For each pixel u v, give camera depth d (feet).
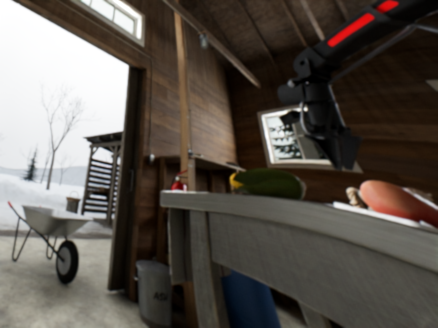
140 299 5.484
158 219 7.475
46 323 4.677
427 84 9.195
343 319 1.025
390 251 0.896
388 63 10.005
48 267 7.437
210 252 1.425
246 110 13.996
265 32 13.283
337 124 1.631
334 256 1.075
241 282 5.593
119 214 7.330
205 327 1.292
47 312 5.006
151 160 8.164
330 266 1.074
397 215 1.468
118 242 6.913
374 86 9.977
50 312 5.021
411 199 1.467
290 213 1.091
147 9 12.023
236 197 1.300
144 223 7.156
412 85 9.378
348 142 1.657
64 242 7.060
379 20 1.503
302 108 1.789
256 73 14.460
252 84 14.378
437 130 8.685
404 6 1.439
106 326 4.885
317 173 10.118
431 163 8.510
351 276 1.036
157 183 8.170
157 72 10.576
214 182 10.544
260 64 14.470
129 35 10.153
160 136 9.176
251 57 14.670
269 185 1.459
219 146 12.021
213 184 9.980
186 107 8.427
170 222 1.714
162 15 12.844
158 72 10.627
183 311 6.057
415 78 9.407
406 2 1.437
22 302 5.223
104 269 8.057
